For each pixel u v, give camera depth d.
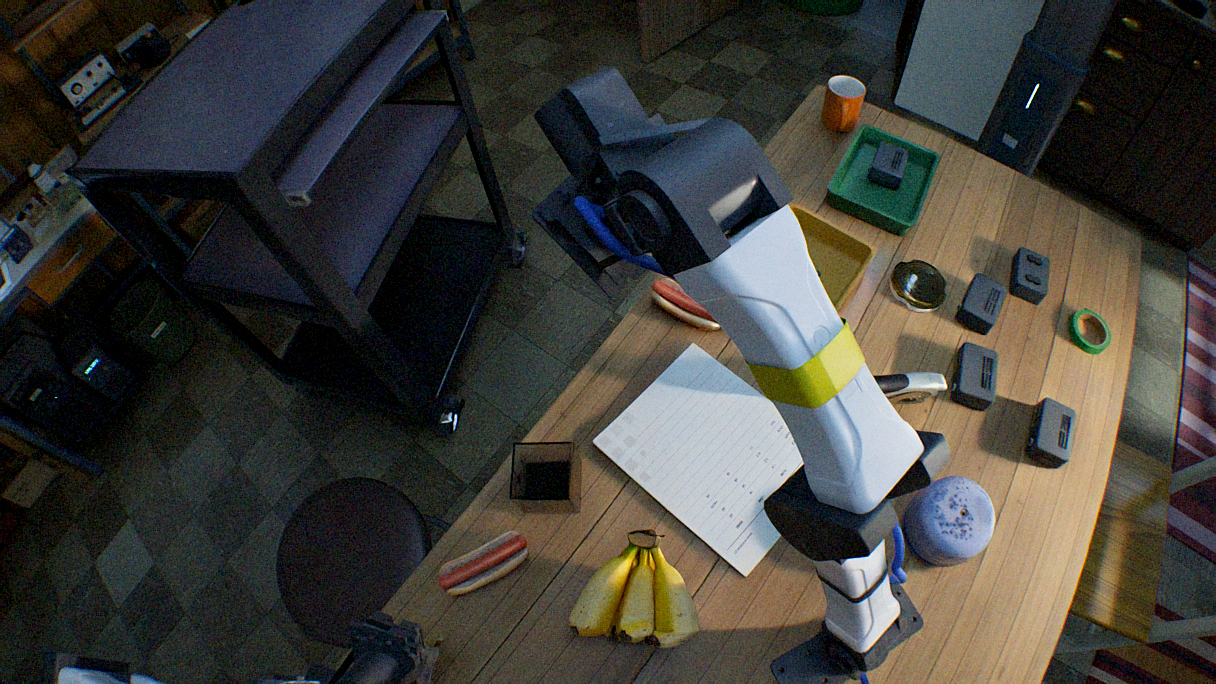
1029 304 0.856
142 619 1.336
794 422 0.340
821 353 0.301
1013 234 0.938
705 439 0.783
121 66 1.550
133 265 2.050
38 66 1.322
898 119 1.122
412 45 1.018
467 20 2.918
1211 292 1.622
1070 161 1.834
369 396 1.481
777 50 2.521
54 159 1.451
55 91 1.418
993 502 0.695
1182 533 1.206
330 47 0.889
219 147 0.768
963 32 1.766
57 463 1.459
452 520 1.486
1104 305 0.840
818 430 0.320
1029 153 1.440
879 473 0.315
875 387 0.319
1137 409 1.440
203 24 1.571
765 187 0.301
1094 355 0.792
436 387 1.488
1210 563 1.142
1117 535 0.875
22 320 1.427
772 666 0.614
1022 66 1.300
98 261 1.904
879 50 2.498
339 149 0.869
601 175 0.353
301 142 0.887
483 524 0.750
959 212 0.974
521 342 1.770
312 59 0.874
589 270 0.490
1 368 1.293
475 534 0.743
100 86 1.473
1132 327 0.810
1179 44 1.242
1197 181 1.481
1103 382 0.765
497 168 2.204
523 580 0.706
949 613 0.627
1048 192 0.989
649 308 0.913
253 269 1.138
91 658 0.354
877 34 2.580
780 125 2.219
